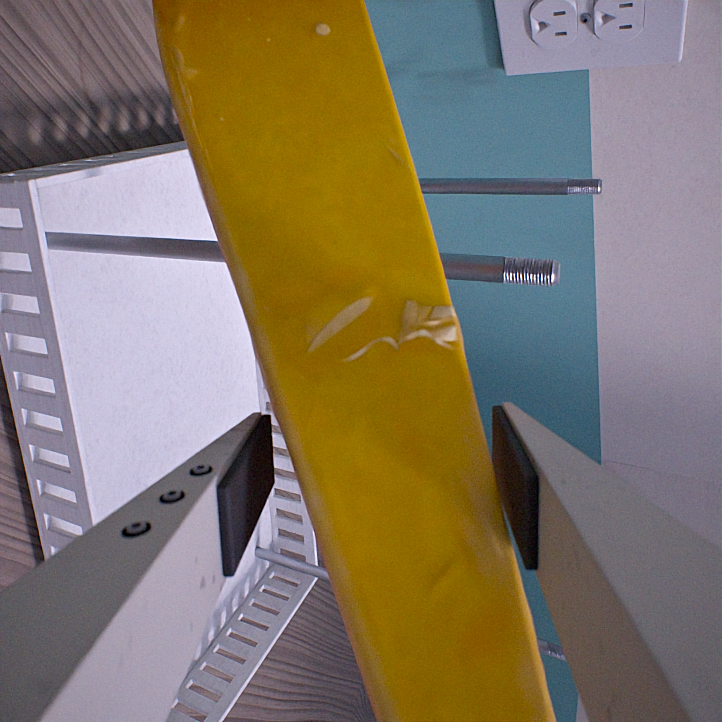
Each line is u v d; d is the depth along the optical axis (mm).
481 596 92
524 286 636
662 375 694
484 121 471
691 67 382
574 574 71
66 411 322
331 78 127
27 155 357
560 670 882
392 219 115
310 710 745
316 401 103
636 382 725
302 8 133
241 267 112
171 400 458
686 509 891
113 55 408
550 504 81
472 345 780
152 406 440
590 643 65
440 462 99
